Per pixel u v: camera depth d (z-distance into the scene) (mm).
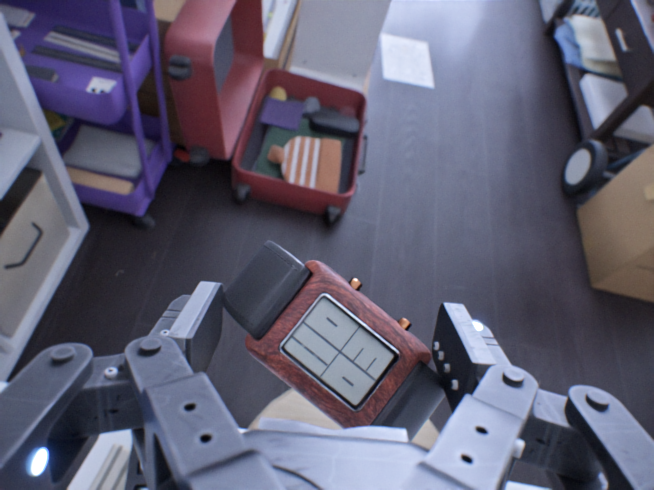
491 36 2149
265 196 1352
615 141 1746
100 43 1030
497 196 1590
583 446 107
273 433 91
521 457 114
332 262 1309
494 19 2240
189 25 1012
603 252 1438
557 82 2057
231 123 1354
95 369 110
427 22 2098
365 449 89
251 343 133
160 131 1300
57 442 107
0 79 787
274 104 1483
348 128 1436
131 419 111
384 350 137
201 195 1337
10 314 968
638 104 1510
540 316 1359
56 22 1038
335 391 133
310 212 1387
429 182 1558
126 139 1281
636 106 1517
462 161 1648
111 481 306
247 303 139
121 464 313
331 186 1321
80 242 1181
